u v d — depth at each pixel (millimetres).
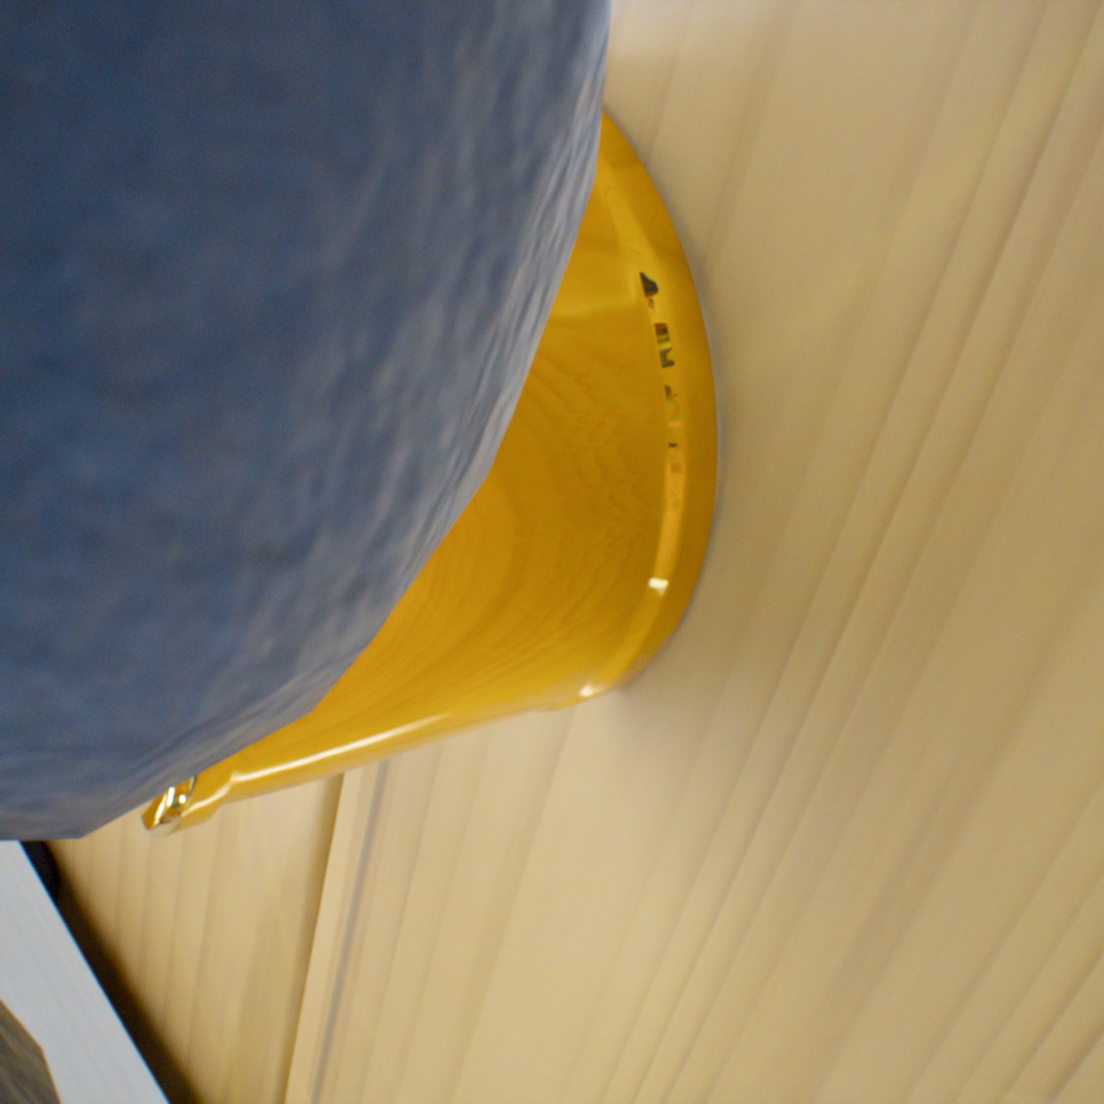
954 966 94
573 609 97
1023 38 76
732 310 96
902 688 93
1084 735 83
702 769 108
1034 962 89
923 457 88
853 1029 102
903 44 82
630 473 96
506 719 108
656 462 97
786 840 103
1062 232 77
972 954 93
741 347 96
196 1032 195
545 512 92
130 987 210
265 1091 182
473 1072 143
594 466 94
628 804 115
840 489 93
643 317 95
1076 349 78
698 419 97
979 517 86
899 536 90
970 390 84
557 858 124
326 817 153
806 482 95
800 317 92
